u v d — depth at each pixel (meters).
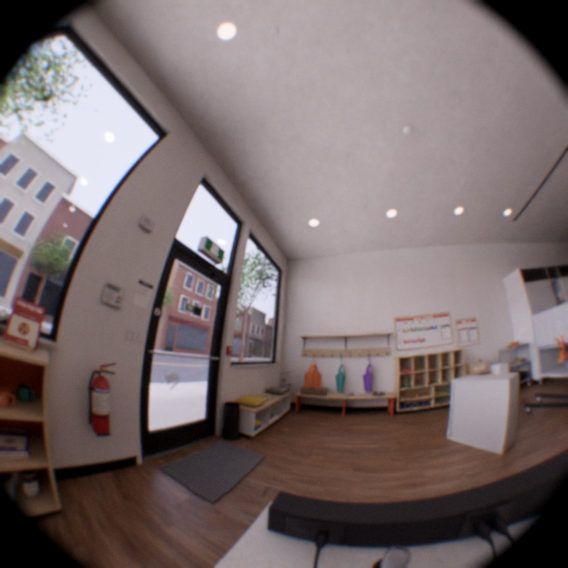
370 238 3.587
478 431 0.780
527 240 2.059
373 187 2.369
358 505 0.175
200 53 0.734
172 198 1.498
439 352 2.440
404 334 3.113
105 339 0.859
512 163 0.964
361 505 0.173
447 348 2.636
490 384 0.875
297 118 1.548
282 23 0.525
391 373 2.945
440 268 3.233
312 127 1.643
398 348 3.063
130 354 1.028
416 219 2.807
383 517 0.125
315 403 3.247
